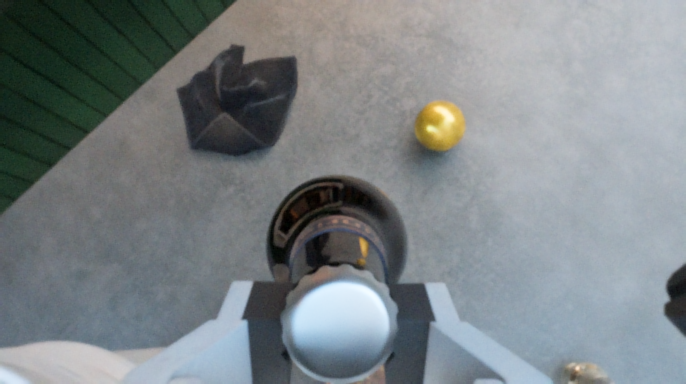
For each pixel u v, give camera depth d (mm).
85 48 1213
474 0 686
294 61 703
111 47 1270
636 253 561
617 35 638
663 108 601
